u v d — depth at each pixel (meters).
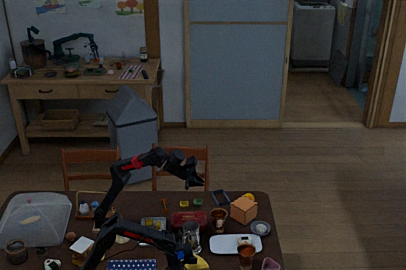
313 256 3.073
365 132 4.775
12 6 4.260
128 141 3.680
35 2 4.242
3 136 4.268
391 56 4.484
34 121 4.529
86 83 3.954
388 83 4.627
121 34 4.397
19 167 4.140
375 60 4.583
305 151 4.407
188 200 2.452
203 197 2.477
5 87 4.310
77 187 3.846
